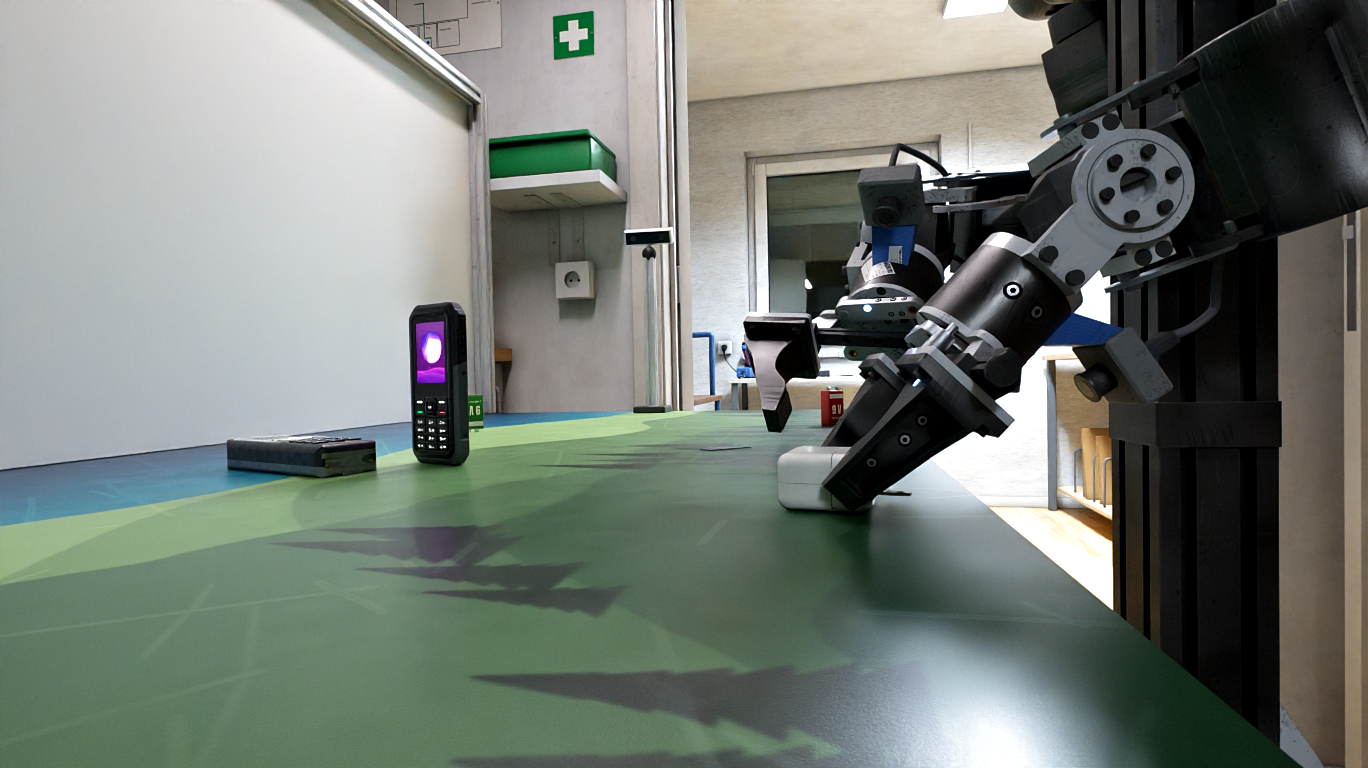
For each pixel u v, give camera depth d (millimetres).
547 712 147
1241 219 322
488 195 1432
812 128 4469
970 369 298
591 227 1656
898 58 4053
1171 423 396
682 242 1757
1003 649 175
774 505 372
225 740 138
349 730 141
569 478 487
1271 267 388
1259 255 388
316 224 987
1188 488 404
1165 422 396
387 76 1155
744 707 147
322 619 208
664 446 692
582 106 1653
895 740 133
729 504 377
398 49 1169
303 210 963
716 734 137
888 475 324
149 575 260
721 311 4623
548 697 154
